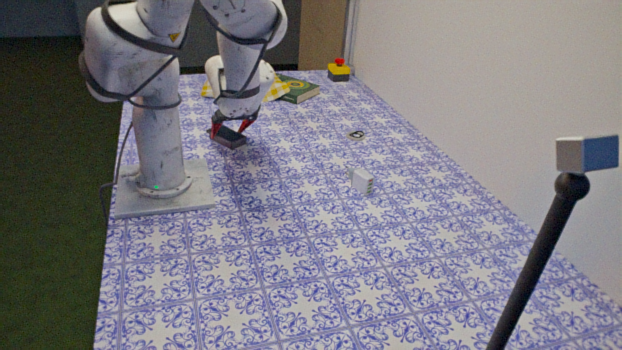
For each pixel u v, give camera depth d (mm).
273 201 987
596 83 774
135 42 695
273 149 1199
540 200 930
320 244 871
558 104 859
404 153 1230
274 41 730
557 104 861
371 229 923
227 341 662
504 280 816
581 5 784
